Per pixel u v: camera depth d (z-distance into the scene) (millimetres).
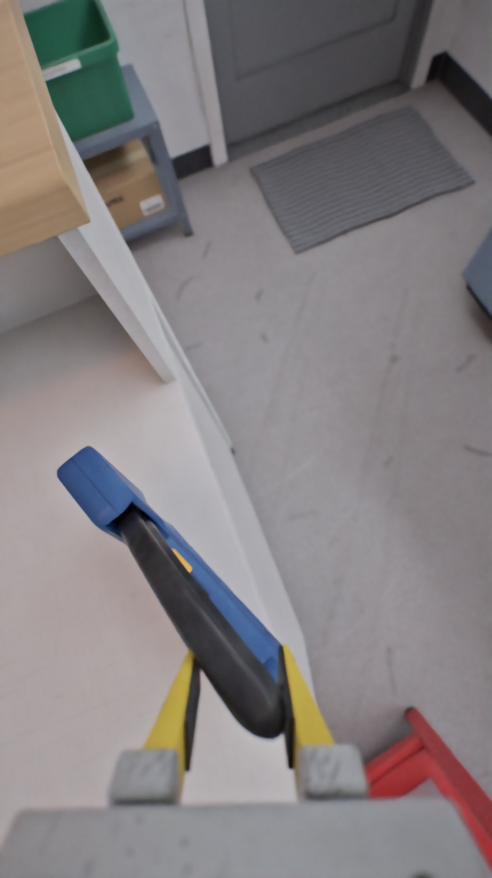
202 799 293
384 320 1411
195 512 362
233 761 299
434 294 1422
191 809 83
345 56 1613
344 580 1153
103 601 346
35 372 430
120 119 1195
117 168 1408
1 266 378
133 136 1214
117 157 1427
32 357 437
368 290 1458
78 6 1118
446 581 1123
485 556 1133
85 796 302
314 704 119
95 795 301
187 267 1584
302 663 644
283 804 84
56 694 327
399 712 1037
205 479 371
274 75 1578
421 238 1505
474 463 1219
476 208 1522
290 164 1693
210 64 1390
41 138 186
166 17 1243
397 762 894
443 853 75
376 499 1216
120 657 330
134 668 326
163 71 1367
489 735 1002
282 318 1460
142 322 318
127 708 318
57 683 329
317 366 1382
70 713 321
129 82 1271
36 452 399
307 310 1459
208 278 1555
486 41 1491
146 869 73
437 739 855
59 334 443
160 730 110
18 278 397
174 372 407
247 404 1365
